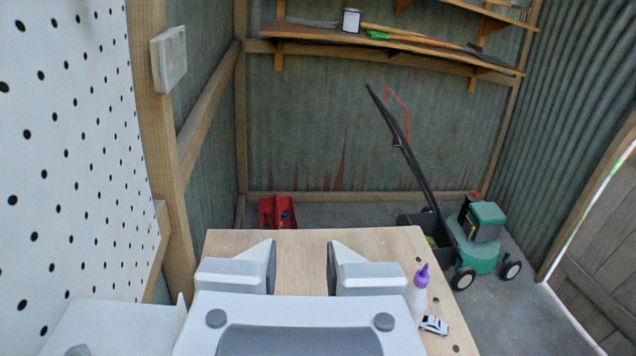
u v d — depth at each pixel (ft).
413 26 6.169
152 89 1.418
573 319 5.255
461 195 8.440
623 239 4.420
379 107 5.441
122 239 0.881
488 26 5.922
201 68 3.253
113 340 0.535
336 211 7.640
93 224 0.702
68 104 0.581
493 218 5.817
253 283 0.301
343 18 4.908
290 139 7.086
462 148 7.886
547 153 6.084
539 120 6.316
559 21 5.518
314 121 6.929
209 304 0.259
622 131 4.240
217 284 0.299
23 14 0.454
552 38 5.723
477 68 6.496
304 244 2.490
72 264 0.598
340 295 0.313
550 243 5.925
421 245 2.596
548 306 5.506
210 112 3.115
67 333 0.524
